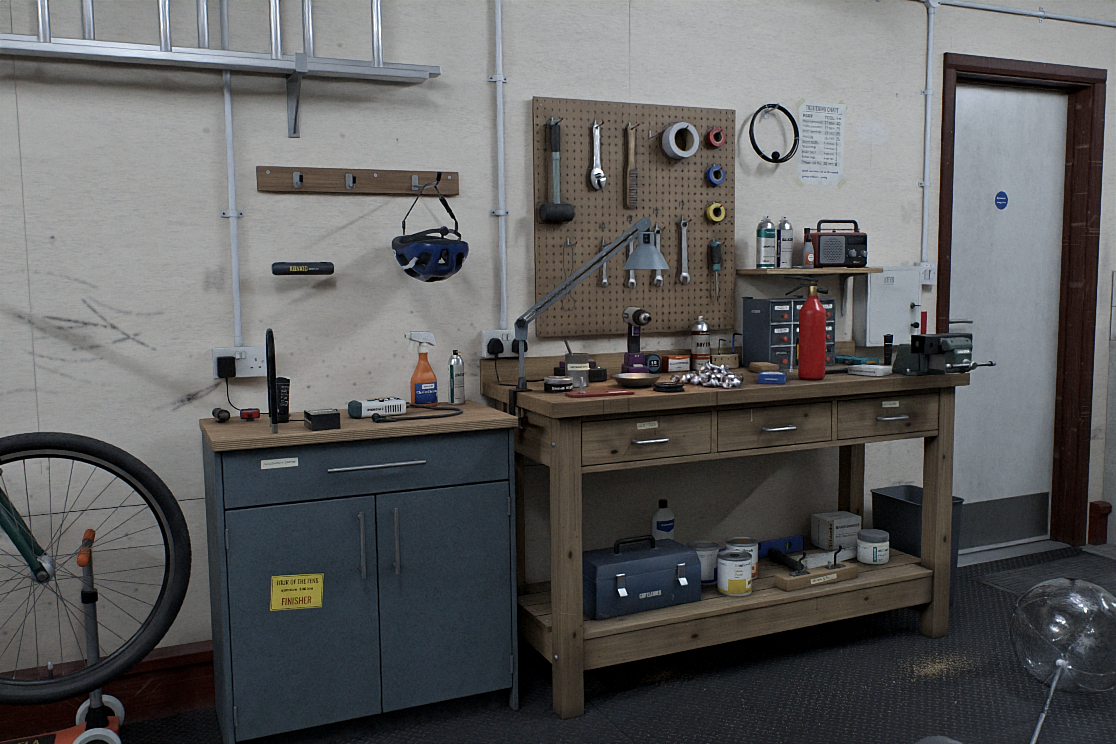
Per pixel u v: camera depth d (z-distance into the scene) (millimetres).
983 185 4078
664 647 2859
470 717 2752
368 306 2953
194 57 2548
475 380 3115
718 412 2854
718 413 2855
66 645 2692
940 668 3049
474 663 2721
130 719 2741
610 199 3226
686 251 3342
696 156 3346
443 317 3053
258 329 2827
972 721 2693
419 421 2629
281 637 2493
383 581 2592
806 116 3548
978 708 2772
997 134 4085
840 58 3590
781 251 3441
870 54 3644
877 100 3677
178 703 2790
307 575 2506
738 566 3027
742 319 3479
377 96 2908
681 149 3319
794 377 3127
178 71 2679
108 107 2616
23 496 2615
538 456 2814
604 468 2715
